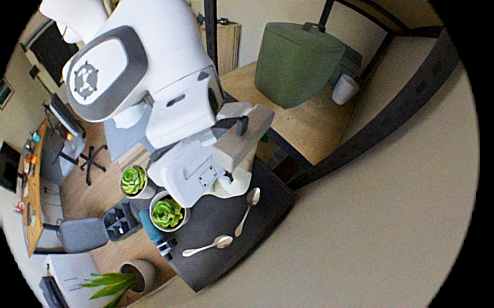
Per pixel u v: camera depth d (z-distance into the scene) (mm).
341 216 150
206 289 268
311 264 122
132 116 487
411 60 104
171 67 111
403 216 53
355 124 371
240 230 322
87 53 55
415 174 60
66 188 968
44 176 654
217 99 140
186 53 111
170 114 103
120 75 82
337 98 409
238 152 121
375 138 146
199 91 112
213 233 317
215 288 245
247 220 337
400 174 84
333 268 89
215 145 123
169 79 115
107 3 693
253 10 817
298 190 477
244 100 387
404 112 87
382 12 118
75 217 849
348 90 350
